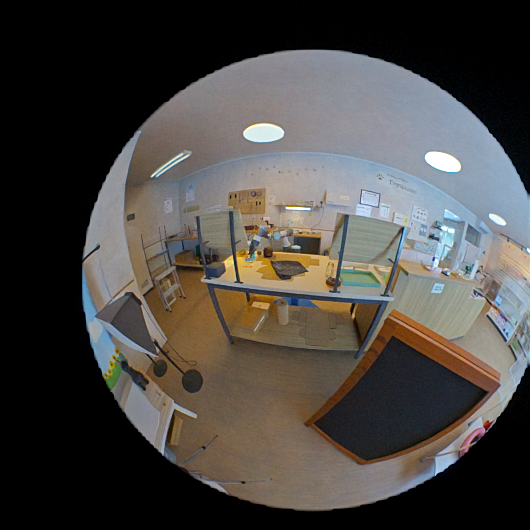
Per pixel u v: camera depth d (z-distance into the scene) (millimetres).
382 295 853
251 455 352
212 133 772
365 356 437
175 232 2471
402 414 303
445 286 879
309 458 407
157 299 1503
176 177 1715
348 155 1897
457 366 211
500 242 1621
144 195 1047
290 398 871
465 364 191
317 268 1144
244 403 751
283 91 368
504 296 1053
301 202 2444
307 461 381
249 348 1254
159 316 1230
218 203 2407
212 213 646
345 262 1209
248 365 1083
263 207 2475
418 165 1378
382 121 673
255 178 2195
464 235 2322
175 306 1508
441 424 163
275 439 530
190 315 1450
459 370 201
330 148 1701
